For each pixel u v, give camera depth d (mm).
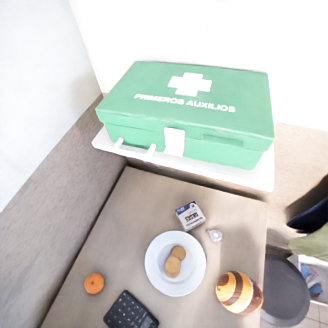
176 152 323
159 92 336
